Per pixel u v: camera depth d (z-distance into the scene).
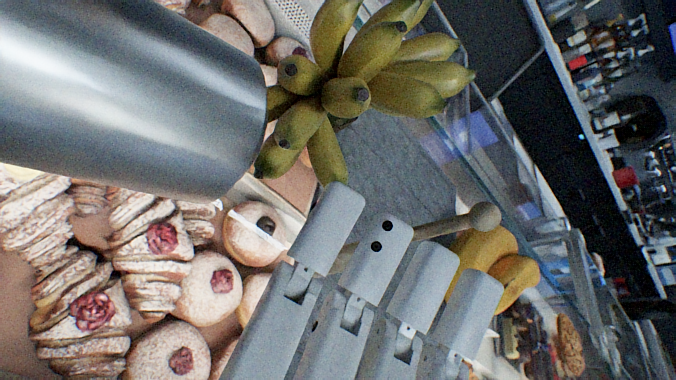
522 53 0.867
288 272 0.117
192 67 0.119
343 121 0.244
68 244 0.380
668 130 2.800
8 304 0.332
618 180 2.902
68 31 0.094
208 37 0.131
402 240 0.125
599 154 2.696
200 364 0.393
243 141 0.134
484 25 0.809
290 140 0.182
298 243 0.118
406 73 0.219
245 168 0.140
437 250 0.128
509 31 0.834
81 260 0.349
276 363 0.103
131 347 0.372
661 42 2.683
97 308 0.325
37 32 0.090
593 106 2.655
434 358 0.126
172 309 0.395
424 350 0.132
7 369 0.320
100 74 0.100
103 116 0.104
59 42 0.093
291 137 0.183
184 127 0.119
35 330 0.327
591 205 3.136
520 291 0.329
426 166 0.391
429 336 0.295
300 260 0.116
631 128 2.947
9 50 0.087
